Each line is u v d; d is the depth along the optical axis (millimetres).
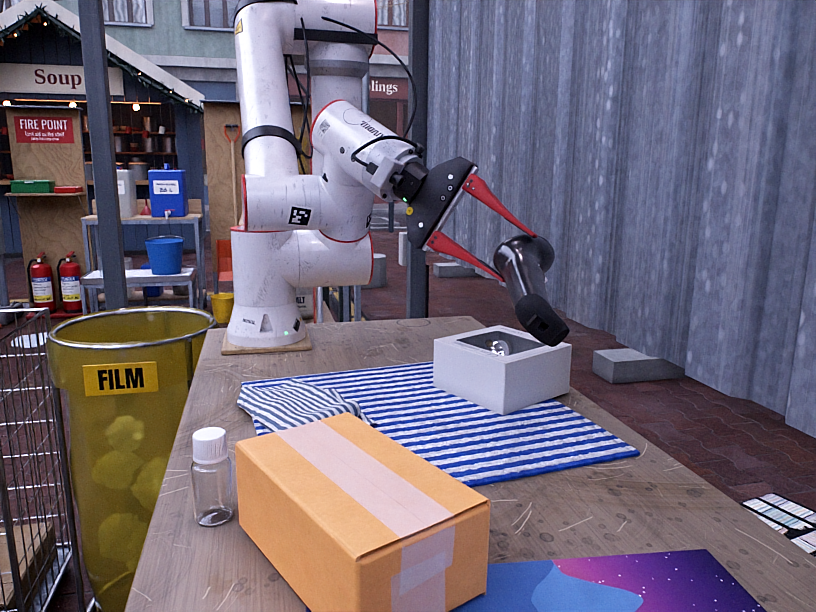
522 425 804
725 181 667
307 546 453
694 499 633
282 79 955
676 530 578
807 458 2601
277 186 838
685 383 3508
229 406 868
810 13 572
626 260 855
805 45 579
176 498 626
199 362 1061
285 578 495
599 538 565
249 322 1124
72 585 1773
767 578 510
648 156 797
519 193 1204
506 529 578
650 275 803
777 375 627
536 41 1129
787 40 591
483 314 5129
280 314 1137
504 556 538
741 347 659
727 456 2614
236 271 1128
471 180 736
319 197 851
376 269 6190
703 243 705
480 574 472
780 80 600
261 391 875
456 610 469
